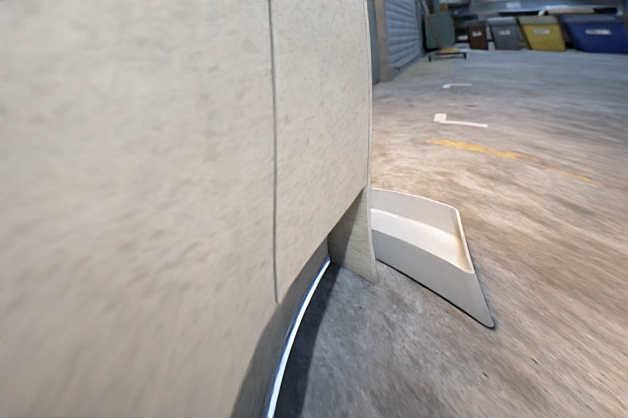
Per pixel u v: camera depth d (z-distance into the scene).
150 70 0.164
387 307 0.363
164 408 0.136
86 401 0.113
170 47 0.175
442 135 0.940
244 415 0.257
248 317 0.187
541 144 0.864
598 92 1.604
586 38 4.019
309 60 0.292
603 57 3.431
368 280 0.394
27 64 0.120
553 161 0.768
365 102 0.416
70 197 0.120
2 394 0.097
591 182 0.696
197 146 0.178
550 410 0.322
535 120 1.073
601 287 0.448
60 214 0.115
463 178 0.655
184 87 0.178
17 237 0.102
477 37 4.686
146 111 0.158
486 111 1.177
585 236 0.530
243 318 0.183
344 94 0.353
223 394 0.163
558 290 0.427
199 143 0.180
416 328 0.348
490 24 4.572
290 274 0.232
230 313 0.175
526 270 0.442
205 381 0.154
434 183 0.638
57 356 0.107
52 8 0.132
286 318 0.326
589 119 1.136
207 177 0.180
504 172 0.689
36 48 0.124
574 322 0.395
